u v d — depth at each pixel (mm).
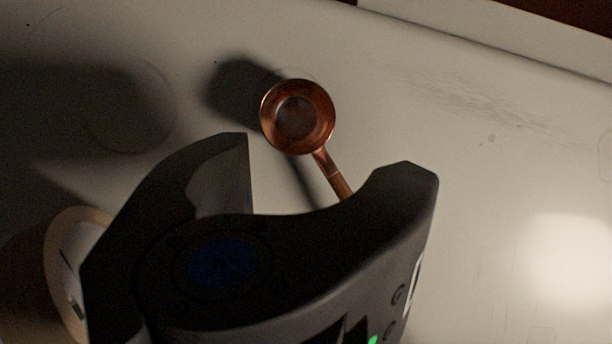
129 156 262
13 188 260
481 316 292
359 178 273
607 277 294
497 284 289
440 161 274
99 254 102
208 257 101
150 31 252
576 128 277
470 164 276
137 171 264
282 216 117
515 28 282
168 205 120
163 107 259
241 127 264
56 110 255
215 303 89
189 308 88
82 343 177
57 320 172
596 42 287
